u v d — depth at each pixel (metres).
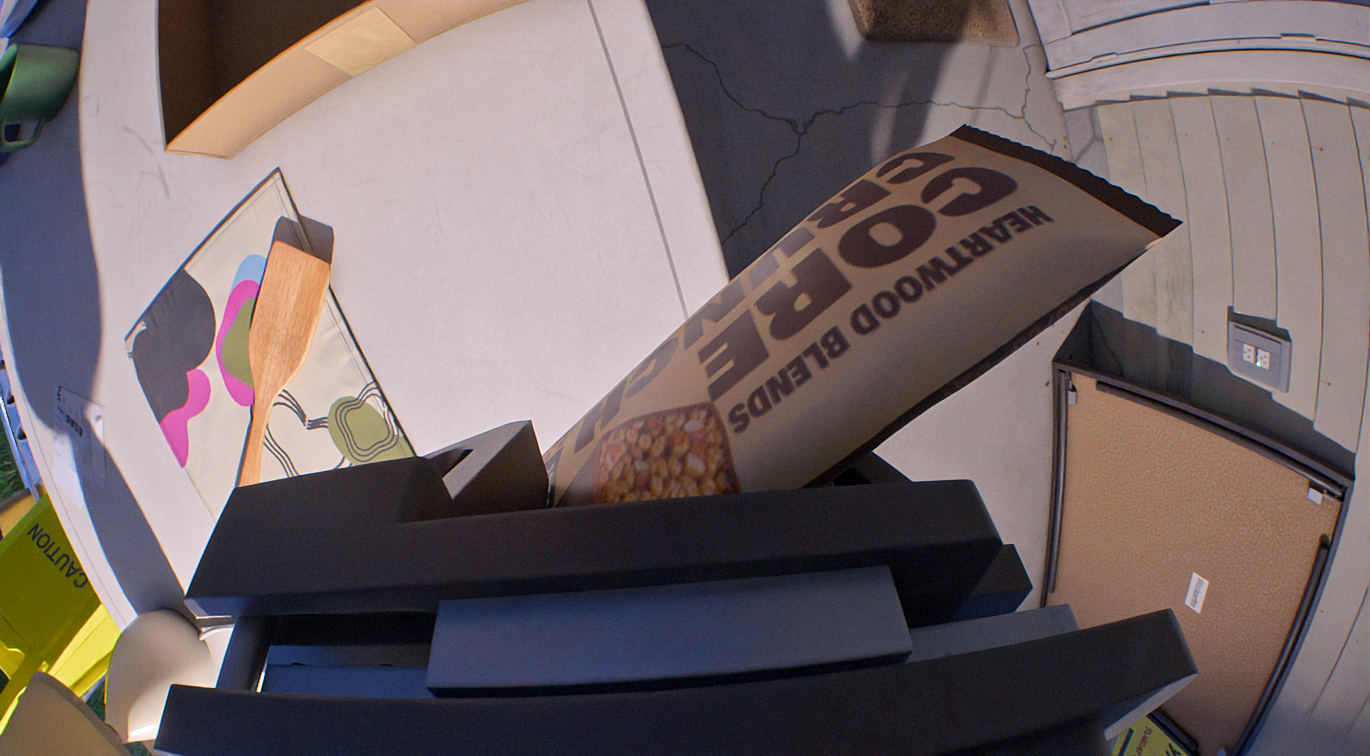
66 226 0.197
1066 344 1.077
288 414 0.320
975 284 0.053
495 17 0.221
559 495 0.103
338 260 0.282
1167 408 0.786
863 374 0.062
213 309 0.274
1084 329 1.059
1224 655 0.760
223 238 0.253
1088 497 1.140
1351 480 0.357
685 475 0.078
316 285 0.278
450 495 0.057
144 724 0.307
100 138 0.173
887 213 0.069
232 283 0.269
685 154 0.279
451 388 0.332
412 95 0.239
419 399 0.332
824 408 0.065
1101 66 0.593
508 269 0.302
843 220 0.075
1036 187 0.054
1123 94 0.595
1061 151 0.847
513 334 0.321
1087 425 1.067
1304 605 0.505
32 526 0.401
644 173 0.282
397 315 0.305
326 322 0.296
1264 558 0.616
